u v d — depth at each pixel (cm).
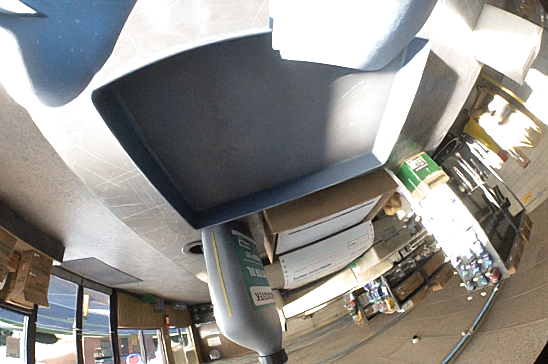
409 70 15.0
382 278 262.9
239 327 17.0
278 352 18.6
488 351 48.4
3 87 36.8
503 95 179.8
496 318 71.7
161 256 240.2
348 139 22.6
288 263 34.4
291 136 19.3
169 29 9.0
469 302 142.1
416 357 121.3
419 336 163.7
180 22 9.0
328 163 25.1
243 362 432.4
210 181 20.3
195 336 586.2
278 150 20.2
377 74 16.2
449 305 182.5
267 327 18.3
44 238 123.3
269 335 18.1
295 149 20.9
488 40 11.4
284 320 43.3
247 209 22.6
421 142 32.0
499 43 9.9
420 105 22.7
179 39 9.8
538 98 78.1
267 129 17.6
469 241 119.6
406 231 44.4
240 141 17.7
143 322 336.0
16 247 89.9
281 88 14.8
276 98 15.4
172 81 11.5
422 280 247.0
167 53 7.9
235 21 10.1
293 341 516.7
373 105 19.4
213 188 21.3
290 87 15.0
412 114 23.8
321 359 275.0
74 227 138.7
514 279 88.7
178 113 13.5
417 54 13.1
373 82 16.8
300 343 484.5
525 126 147.5
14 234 82.1
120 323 258.1
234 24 10.2
